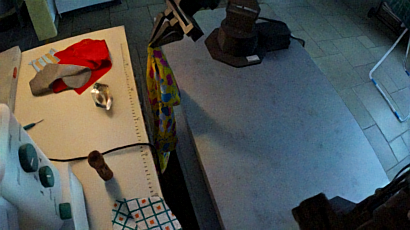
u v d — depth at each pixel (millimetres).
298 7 2405
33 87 675
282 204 572
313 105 753
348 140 679
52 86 689
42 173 353
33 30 2131
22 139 327
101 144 598
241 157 647
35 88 673
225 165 633
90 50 763
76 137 606
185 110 731
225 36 824
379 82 1825
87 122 634
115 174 554
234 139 678
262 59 853
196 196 1139
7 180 251
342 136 687
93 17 2214
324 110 743
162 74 624
